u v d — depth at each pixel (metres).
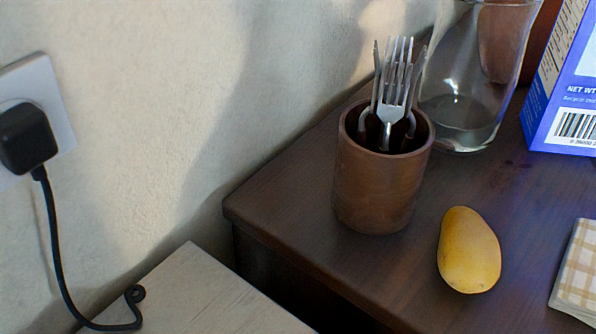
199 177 0.590
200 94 0.529
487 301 0.521
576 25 0.569
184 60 0.489
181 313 0.529
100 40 0.406
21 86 0.359
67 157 0.432
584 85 0.606
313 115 0.737
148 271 0.594
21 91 0.361
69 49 0.388
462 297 0.524
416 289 0.530
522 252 0.565
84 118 0.428
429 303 0.519
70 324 0.528
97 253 0.513
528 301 0.522
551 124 0.649
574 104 0.625
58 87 0.384
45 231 0.448
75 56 0.395
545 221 0.597
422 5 0.863
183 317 0.526
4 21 0.340
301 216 0.597
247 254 0.675
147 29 0.438
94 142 0.448
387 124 0.503
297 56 0.637
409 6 0.825
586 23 0.556
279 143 0.697
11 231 0.420
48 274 0.473
